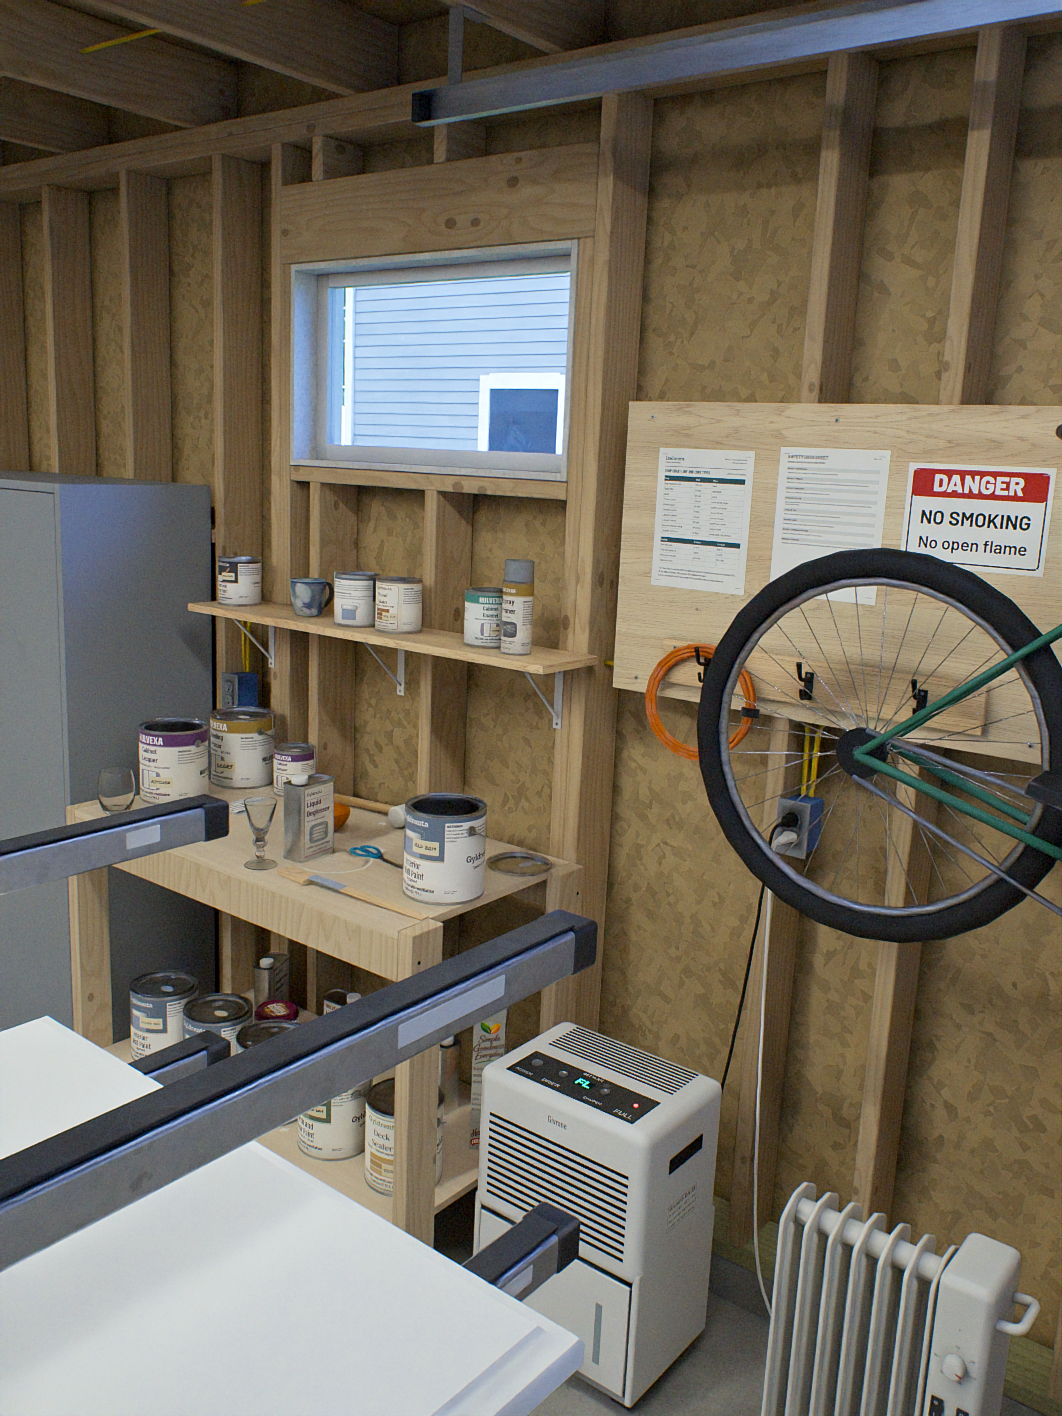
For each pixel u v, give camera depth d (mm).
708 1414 2325
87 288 3799
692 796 2687
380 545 3180
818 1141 2607
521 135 2734
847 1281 2019
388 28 2883
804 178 2342
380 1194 2569
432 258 2759
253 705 3463
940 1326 1818
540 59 2511
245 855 2679
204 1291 480
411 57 2899
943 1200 2447
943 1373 1824
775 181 2379
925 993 2411
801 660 2295
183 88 3153
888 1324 1957
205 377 3528
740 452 2334
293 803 2626
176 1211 529
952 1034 2388
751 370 2464
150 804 3021
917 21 1745
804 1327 2002
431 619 2913
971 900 1906
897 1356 1880
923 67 2179
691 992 2759
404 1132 2363
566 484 2617
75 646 3105
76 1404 421
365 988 3452
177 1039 3050
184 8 2452
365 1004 445
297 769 3116
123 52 3006
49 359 3763
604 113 2436
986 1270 1818
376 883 2544
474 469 2766
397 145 2962
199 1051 710
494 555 2946
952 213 2181
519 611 2558
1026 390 2144
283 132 3002
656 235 2556
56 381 3767
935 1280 1834
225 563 3132
